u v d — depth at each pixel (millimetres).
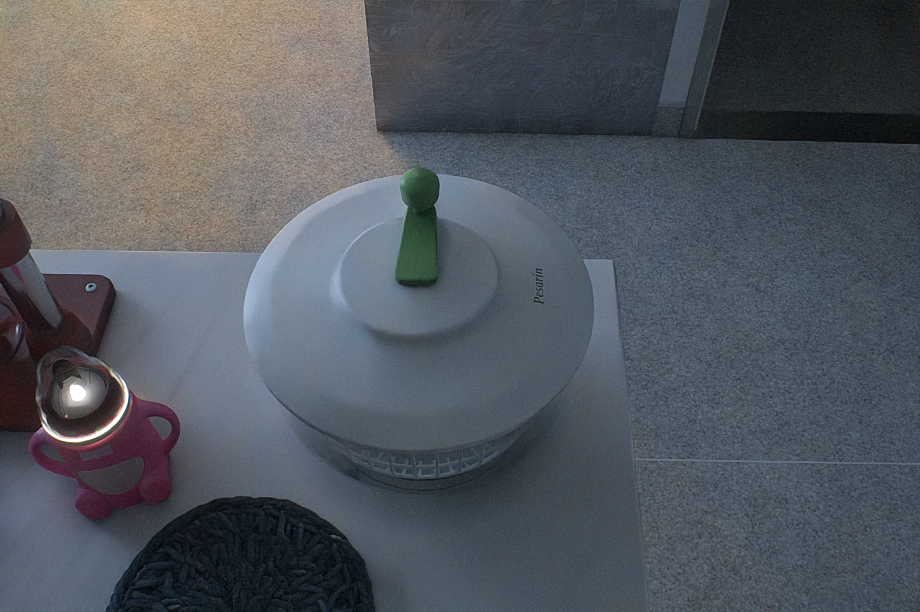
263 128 2281
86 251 895
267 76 2412
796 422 1742
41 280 733
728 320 1896
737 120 2289
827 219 2076
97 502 703
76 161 2212
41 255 892
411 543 704
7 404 766
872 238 2039
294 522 706
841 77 2401
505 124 2239
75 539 706
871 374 1809
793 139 2244
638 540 704
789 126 2274
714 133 2258
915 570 1554
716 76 2403
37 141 2260
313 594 670
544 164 2193
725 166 2186
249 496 724
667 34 2013
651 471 1680
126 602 665
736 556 1575
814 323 1890
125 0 2644
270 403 784
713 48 2034
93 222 2083
